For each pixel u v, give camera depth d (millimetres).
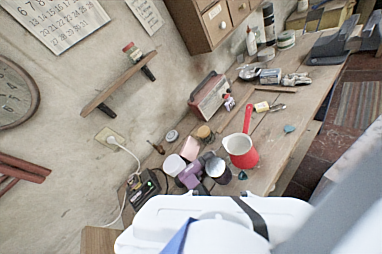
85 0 431
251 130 530
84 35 457
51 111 476
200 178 479
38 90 432
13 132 434
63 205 595
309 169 1012
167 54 668
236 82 792
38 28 391
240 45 973
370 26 403
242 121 582
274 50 801
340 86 1289
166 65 683
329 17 1007
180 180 492
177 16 591
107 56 525
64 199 590
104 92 473
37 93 423
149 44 604
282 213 125
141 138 727
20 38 384
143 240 119
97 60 510
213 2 540
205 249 60
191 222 89
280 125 480
